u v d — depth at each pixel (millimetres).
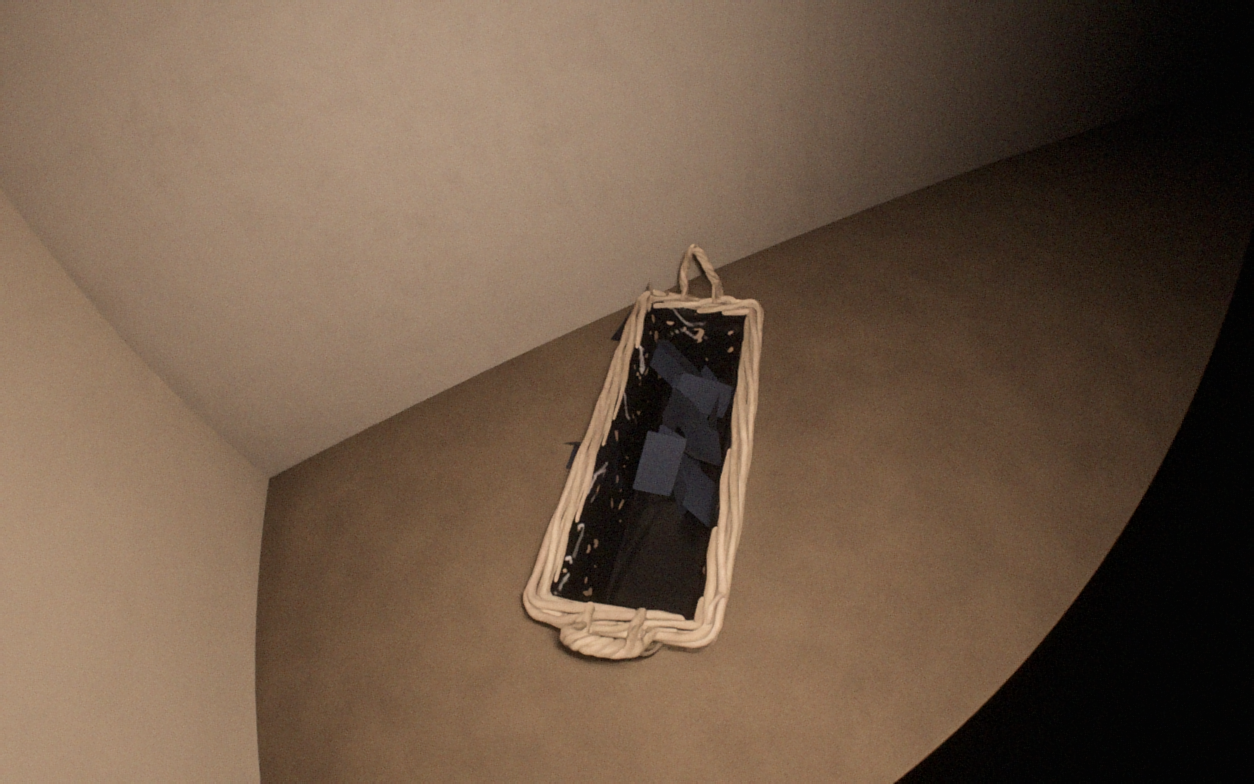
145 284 509
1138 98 1563
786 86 797
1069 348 665
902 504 568
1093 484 486
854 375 746
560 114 678
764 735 415
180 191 469
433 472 780
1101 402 569
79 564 322
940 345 748
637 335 663
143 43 325
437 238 725
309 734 469
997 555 477
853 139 953
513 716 478
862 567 525
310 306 687
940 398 671
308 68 469
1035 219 979
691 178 859
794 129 874
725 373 756
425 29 508
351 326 747
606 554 555
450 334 854
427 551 668
